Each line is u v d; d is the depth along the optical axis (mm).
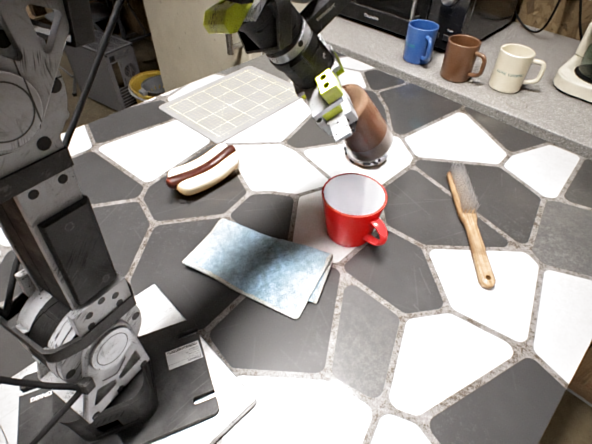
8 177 222
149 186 738
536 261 628
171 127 875
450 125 899
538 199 730
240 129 869
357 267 614
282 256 609
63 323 322
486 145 847
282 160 798
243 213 692
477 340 532
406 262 623
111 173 762
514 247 648
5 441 435
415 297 578
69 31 237
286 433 448
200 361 482
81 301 303
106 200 710
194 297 572
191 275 599
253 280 581
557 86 1020
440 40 1145
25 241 280
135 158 796
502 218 694
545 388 487
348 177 644
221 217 685
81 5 211
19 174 227
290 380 491
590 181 769
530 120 920
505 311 563
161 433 425
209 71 1582
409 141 852
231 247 620
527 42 1245
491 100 982
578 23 1251
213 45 1470
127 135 851
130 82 2357
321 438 445
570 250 645
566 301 576
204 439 430
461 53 985
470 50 976
